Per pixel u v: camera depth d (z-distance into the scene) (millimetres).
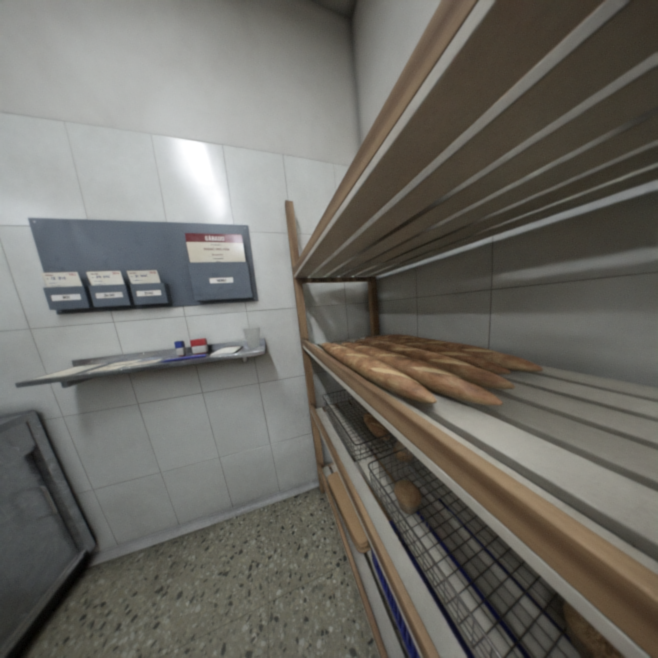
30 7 486
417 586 277
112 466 698
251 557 698
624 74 112
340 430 643
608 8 83
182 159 649
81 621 549
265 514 861
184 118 638
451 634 229
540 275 350
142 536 764
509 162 180
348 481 447
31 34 494
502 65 101
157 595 603
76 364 622
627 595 66
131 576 655
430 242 431
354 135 844
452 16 94
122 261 630
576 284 307
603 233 272
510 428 194
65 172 556
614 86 117
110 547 728
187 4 594
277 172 756
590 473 135
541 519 90
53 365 607
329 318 915
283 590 602
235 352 663
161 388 723
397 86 137
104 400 666
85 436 659
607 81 110
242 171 715
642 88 114
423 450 171
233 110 682
